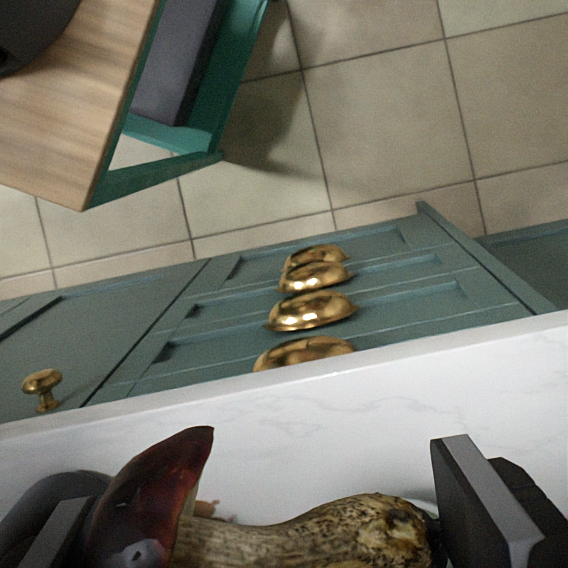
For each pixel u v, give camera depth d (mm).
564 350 400
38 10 518
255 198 1315
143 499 94
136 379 590
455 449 112
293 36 1300
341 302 651
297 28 1299
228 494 408
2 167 563
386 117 1303
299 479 406
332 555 105
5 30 507
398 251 887
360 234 1102
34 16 518
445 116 1301
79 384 609
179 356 655
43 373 561
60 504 110
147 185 762
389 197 1310
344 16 1297
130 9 555
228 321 718
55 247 1327
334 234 1127
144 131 1162
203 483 408
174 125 1066
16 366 746
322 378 403
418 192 1308
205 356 613
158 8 575
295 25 1299
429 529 120
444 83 1298
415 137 1304
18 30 516
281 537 105
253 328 692
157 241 1322
